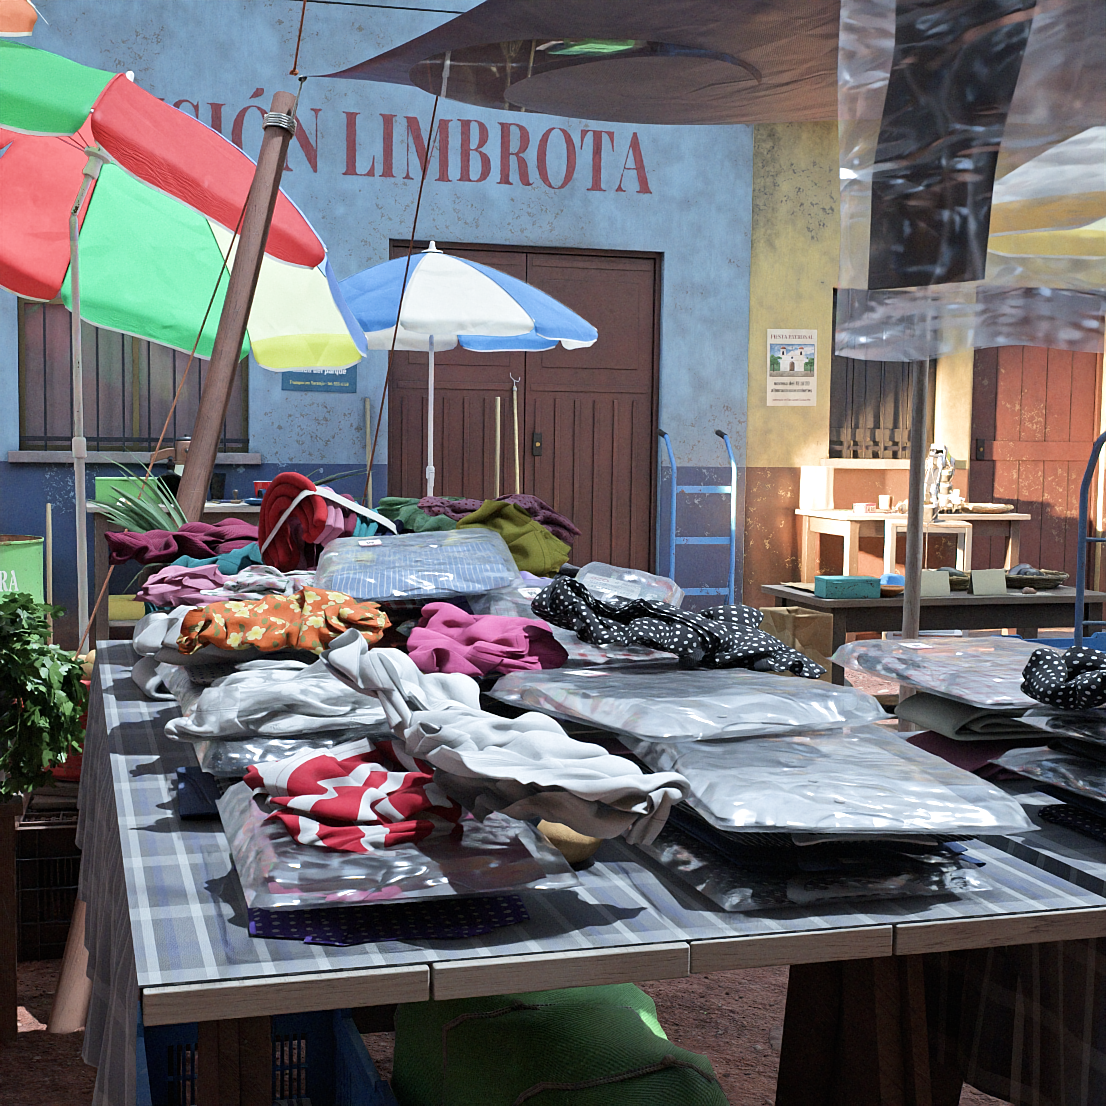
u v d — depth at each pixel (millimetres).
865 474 9011
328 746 1656
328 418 8113
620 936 1251
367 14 8012
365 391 8160
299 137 7958
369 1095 2249
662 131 8502
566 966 1209
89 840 2147
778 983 3307
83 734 3067
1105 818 1556
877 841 1365
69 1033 2974
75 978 3002
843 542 9004
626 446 8663
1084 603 5514
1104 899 1370
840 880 1400
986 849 1530
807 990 1666
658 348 8648
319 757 1368
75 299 4379
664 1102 1954
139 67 7717
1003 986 1544
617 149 8440
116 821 1611
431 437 7317
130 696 2322
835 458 8990
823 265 8835
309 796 1289
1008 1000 1538
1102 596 5475
